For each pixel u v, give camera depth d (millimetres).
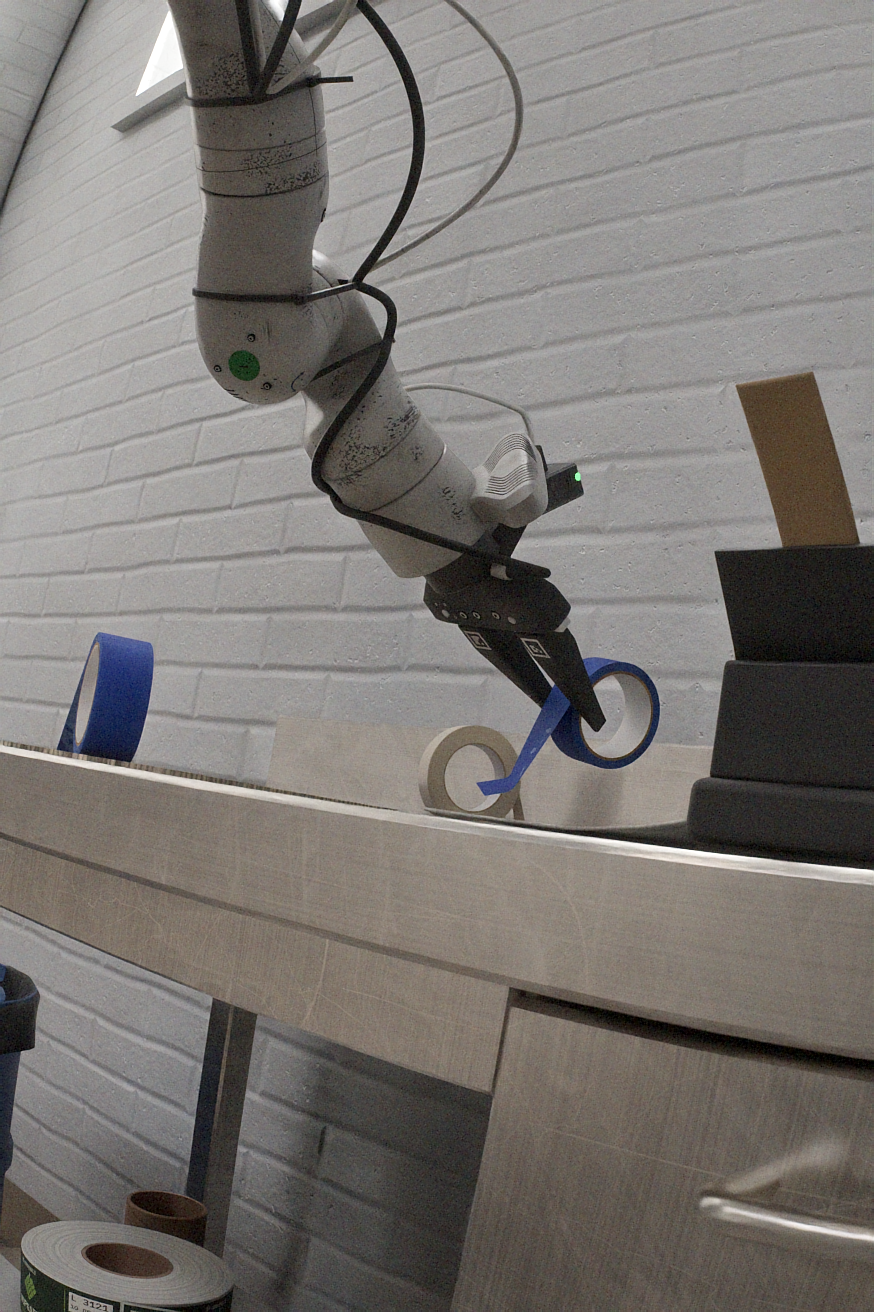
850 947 225
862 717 296
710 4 1260
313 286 631
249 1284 1311
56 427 2157
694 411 1165
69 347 2209
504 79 1493
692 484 1149
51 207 2504
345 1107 1274
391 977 362
